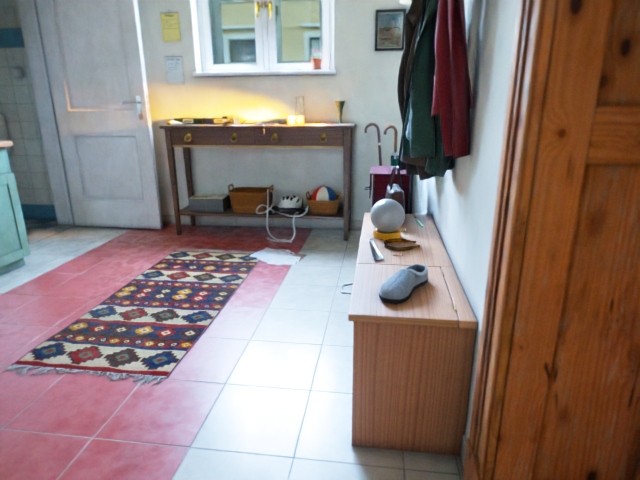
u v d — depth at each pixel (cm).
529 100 76.4
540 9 72.3
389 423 133.2
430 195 241.1
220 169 376.0
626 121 75.3
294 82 347.1
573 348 89.5
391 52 331.3
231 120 345.0
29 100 380.9
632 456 94.8
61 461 132.4
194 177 381.3
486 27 121.3
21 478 126.5
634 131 75.6
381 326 124.2
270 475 126.8
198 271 281.5
